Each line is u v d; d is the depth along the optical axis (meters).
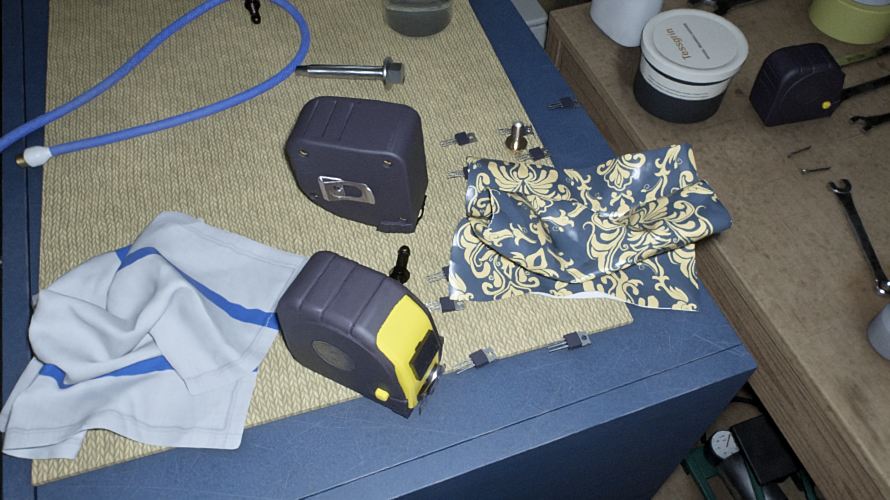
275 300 0.477
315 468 0.418
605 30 0.909
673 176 0.511
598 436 0.454
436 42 0.636
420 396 0.425
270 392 0.441
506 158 0.555
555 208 0.487
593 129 0.579
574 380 0.450
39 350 0.415
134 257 0.464
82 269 0.474
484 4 0.674
